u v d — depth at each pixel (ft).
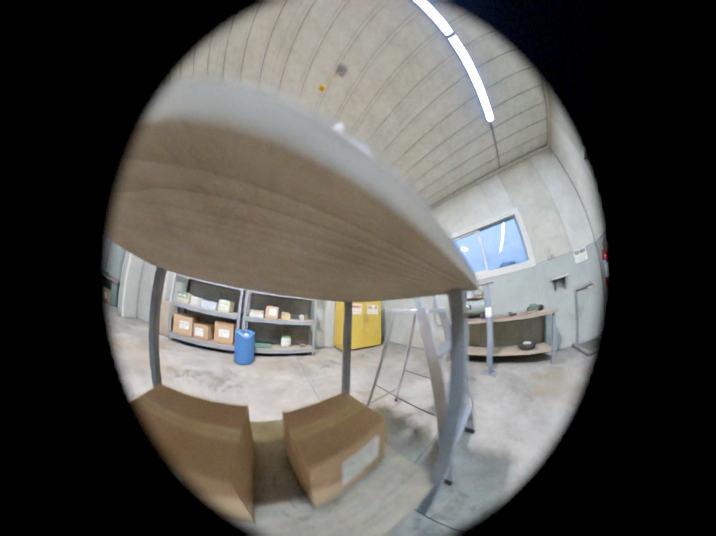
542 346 1.981
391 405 2.876
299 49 1.603
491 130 3.110
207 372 2.369
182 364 1.869
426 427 1.883
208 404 0.624
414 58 1.857
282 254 0.401
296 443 0.686
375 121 4.493
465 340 0.845
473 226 6.336
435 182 7.125
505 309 4.332
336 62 2.281
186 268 0.668
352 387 3.872
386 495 0.463
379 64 2.317
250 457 0.546
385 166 0.235
